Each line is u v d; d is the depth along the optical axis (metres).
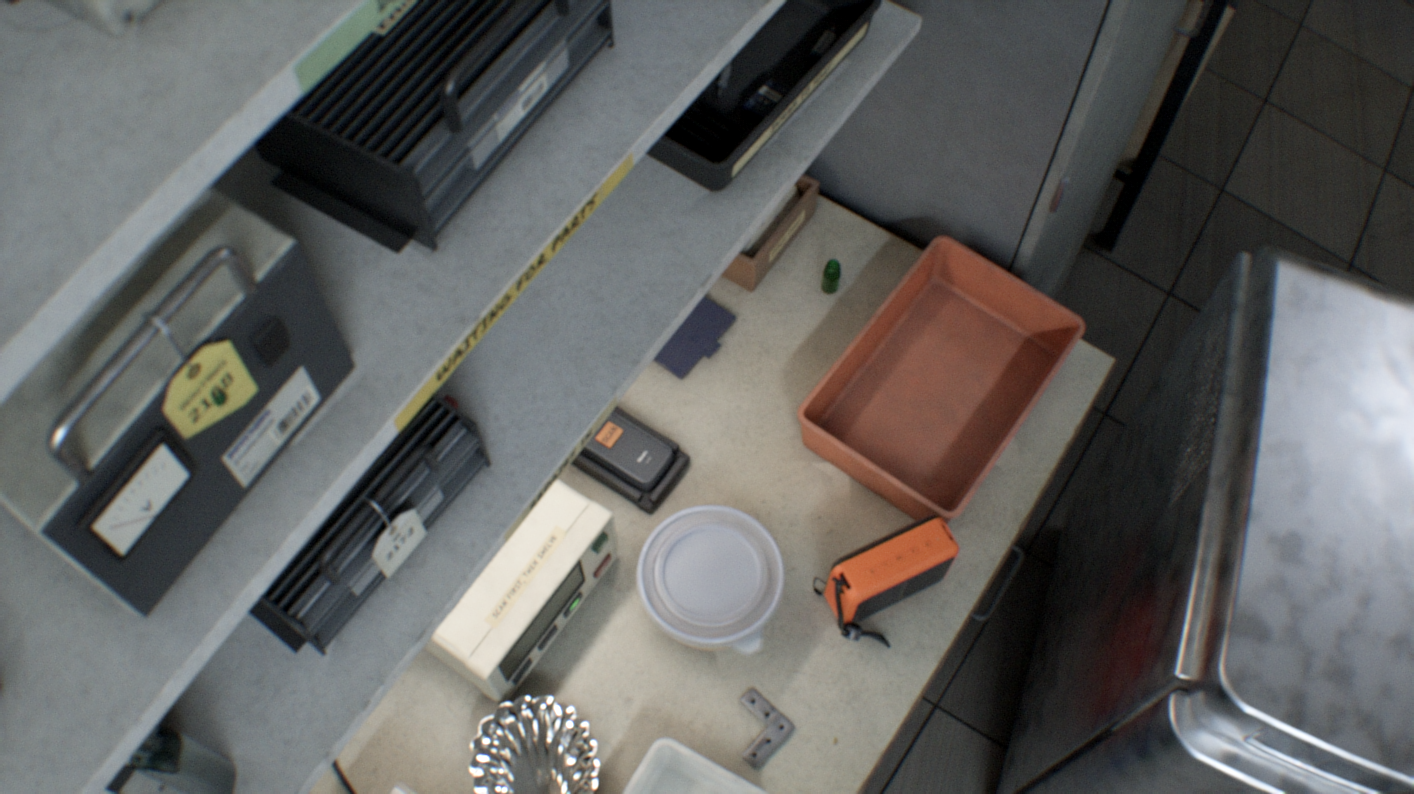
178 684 0.620
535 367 1.012
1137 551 1.519
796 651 1.276
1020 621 2.113
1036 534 2.192
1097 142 1.481
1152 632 1.321
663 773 1.211
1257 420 1.215
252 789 0.845
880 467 1.371
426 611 0.912
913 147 1.421
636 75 0.808
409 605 0.914
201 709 0.872
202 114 0.447
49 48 0.467
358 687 0.883
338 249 0.742
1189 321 2.406
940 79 1.304
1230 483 1.243
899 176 1.479
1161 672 1.231
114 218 0.424
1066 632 1.811
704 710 1.246
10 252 0.417
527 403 0.996
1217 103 2.691
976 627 2.108
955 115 1.334
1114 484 1.801
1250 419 1.236
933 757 2.000
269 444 0.647
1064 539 2.089
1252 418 1.230
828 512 1.350
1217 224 2.524
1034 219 1.392
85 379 0.545
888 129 1.422
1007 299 1.435
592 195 0.763
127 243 0.428
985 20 1.197
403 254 0.740
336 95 0.707
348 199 0.746
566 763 1.200
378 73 0.719
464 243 0.743
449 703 1.247
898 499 1.323
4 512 0.656
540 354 1.017
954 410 1.405
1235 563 1.143
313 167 0.736
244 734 0.864
